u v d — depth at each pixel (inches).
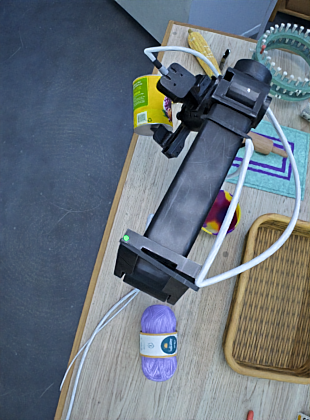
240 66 18.53
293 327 29.32
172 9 54.37
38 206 62.51
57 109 67.68
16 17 74.49
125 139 66.01
